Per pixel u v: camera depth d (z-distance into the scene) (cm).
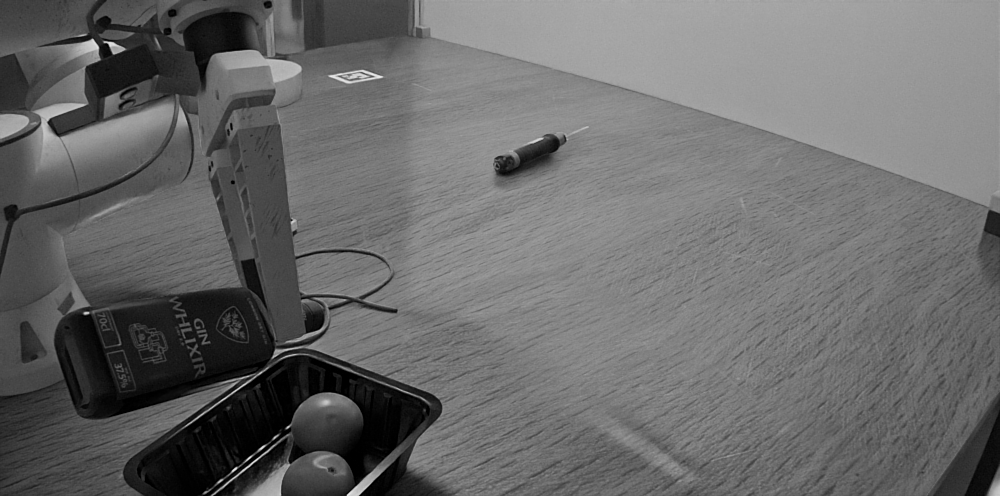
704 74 142.0
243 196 46.5
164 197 101.3
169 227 92.7
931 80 109.3
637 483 55.5
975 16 100.9
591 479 55.8
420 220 96.1
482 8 183.0
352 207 99.2
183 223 93.9
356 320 74.9
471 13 186.4
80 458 54.8
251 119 44.5
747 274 85.4
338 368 59.0
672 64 146.9
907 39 110.4
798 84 127.8
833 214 101.8
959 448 57.8
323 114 136.1
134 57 45.0
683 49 144.0
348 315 75.6
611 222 97.0
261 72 45.1
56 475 52.8
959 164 109.3
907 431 60.2
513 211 99.3
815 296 81.1
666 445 59.3
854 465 56.6
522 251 89.1
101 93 43.7
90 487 52.1
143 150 68.9
